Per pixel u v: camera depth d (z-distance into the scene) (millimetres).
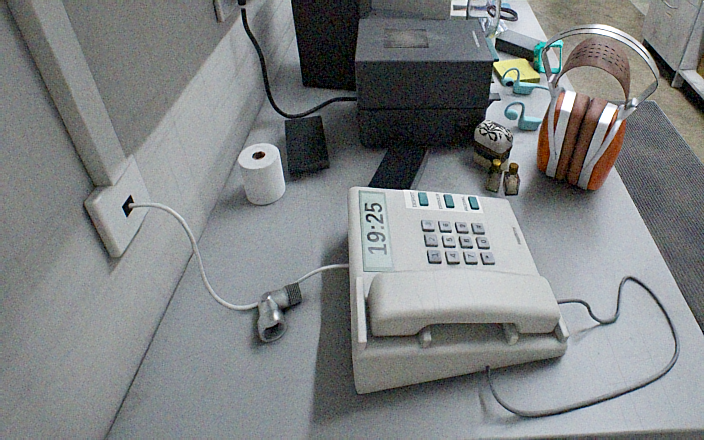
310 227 573
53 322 328
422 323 393
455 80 645
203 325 464
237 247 542
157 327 464
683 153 2038
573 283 531
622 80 554
